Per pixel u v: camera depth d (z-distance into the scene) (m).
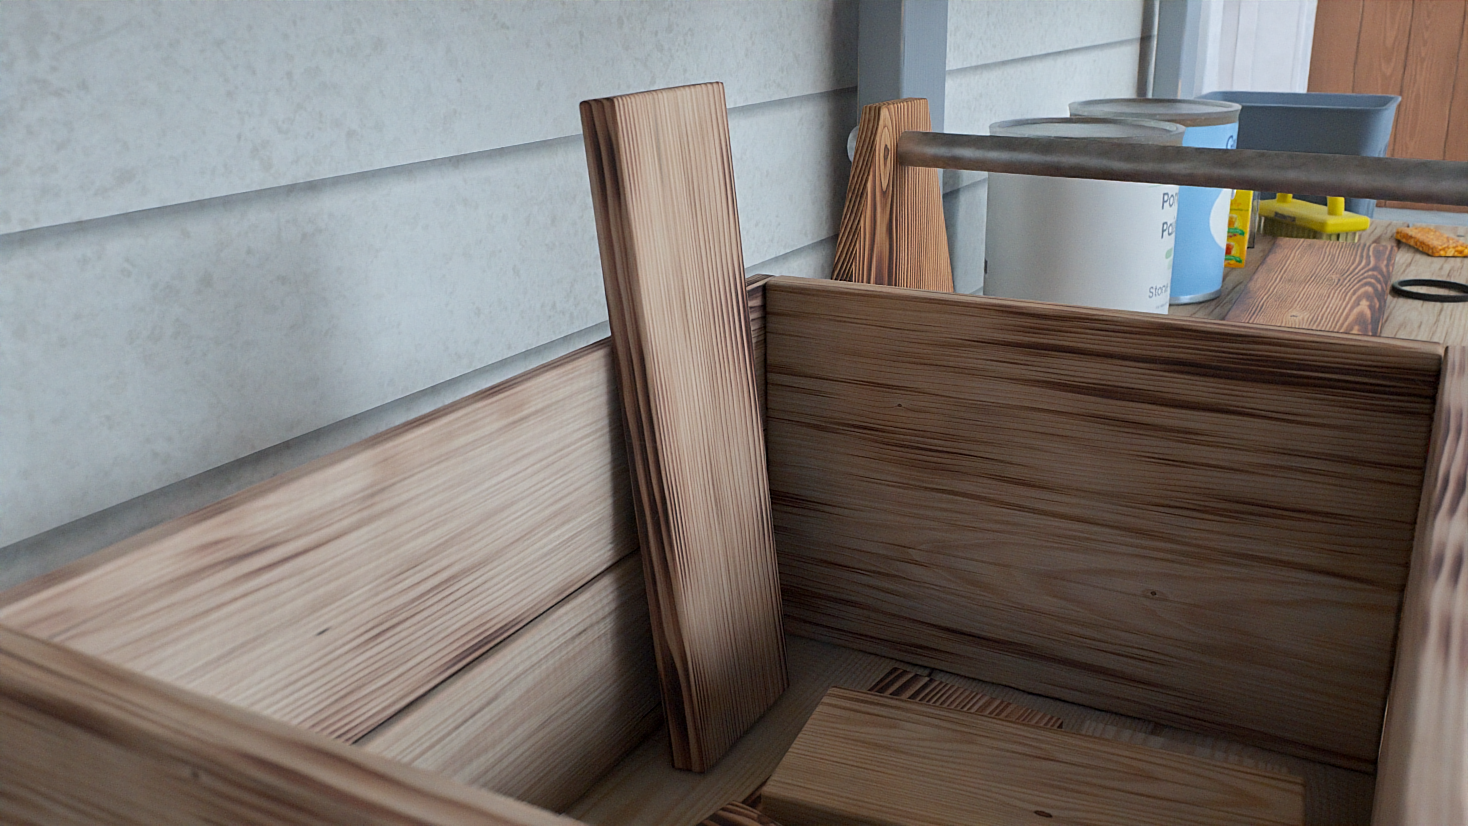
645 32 0.785
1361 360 0.481
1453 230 1.675
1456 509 0.332
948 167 0.769
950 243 1.269
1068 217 1.102
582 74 0.739
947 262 0.865
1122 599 0.552
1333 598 0.510
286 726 0.243
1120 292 1.118
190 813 0.242
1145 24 1.778
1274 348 0.494
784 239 0.975
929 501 0.584
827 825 0.457
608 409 0.495
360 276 0.617
